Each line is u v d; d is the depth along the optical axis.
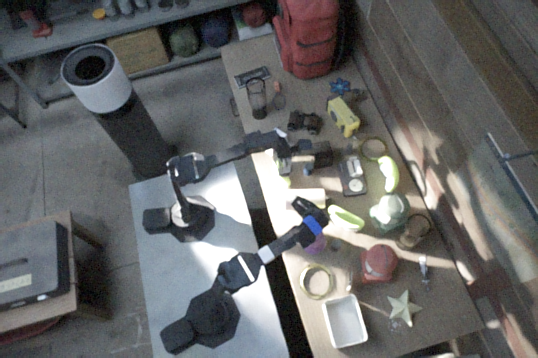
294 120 1.710
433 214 1.533
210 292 1.293
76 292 1.852
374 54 1.652
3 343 2.104
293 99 1.813
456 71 1.132
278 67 1.896
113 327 2.205
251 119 1.780
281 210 1.588
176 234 1.688
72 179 2.618
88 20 2.530
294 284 1.462
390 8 1.406
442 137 1.305
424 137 1.428
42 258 1.799
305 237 1.247
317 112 1.775
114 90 1.803
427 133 1.398
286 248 1.238
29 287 1.746
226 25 2.832
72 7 2.590
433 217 1.540
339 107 1.670
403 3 1.312
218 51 2.880
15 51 2.454
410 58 1.366
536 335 1.110
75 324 2.224
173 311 1.563
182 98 2.844
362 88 1.816
